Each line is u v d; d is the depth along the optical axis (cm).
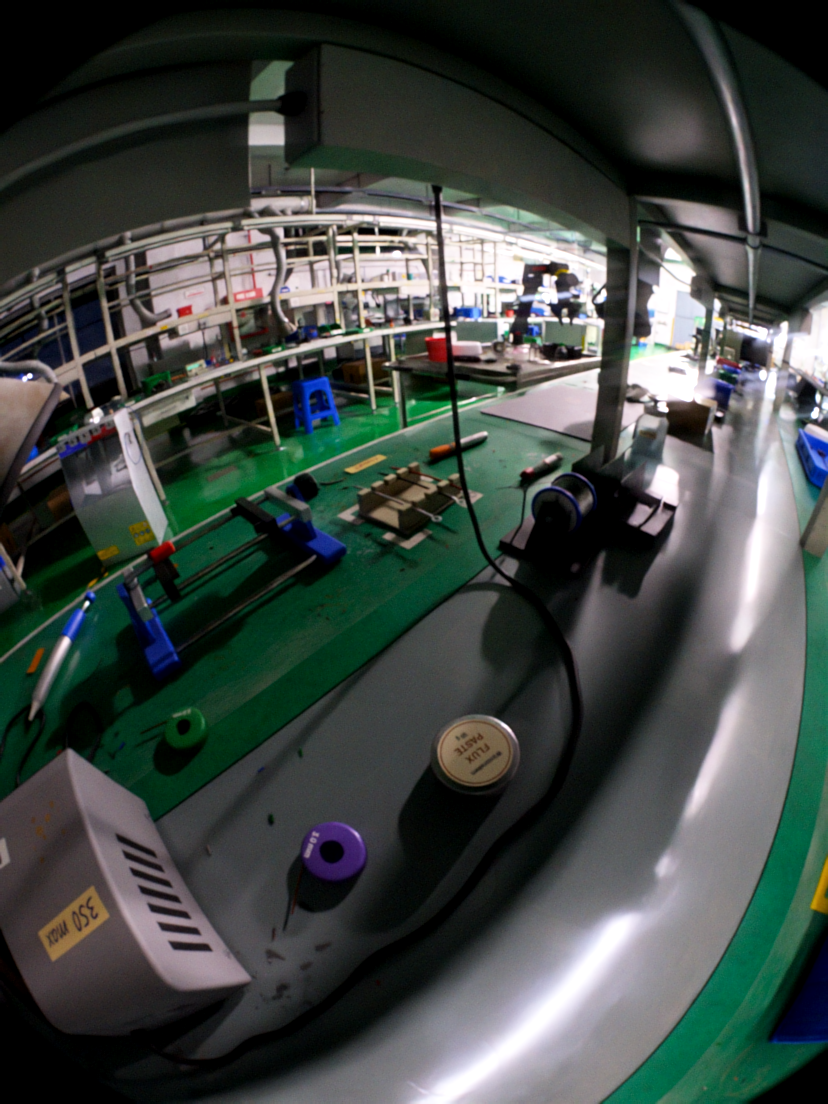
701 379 136.9
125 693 28.0
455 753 22.7
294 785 23.1
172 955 8.1
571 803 21.4
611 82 9.5
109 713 26.0
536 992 11.7
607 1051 6.9
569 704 27.5
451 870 18.6
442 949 14.5
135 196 8.1
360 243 317.7
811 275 38.0
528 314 156.6
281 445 304.6
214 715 27.2
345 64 6.8
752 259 35.6
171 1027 6.2
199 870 17.1
